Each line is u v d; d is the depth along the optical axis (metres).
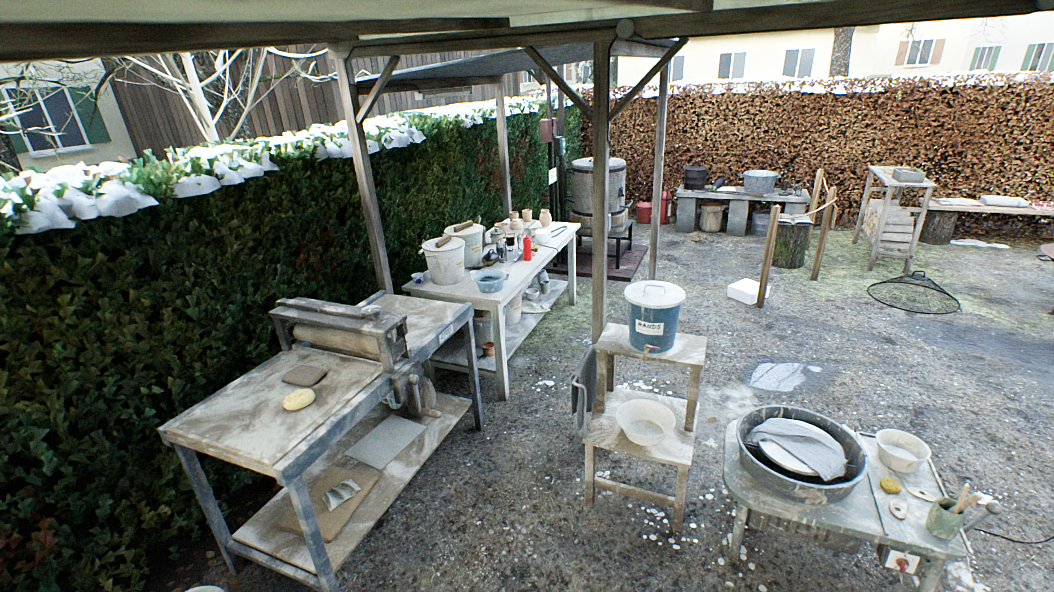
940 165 5.761
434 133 3.530
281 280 2.448
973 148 5.404
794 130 5.930
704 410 3.008
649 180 6.779
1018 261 4.919
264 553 2.222
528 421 2.984
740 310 4.202
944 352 3.479
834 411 2.948
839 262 5.095
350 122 2.524
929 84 5.250
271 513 2.171
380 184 3.110
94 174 1.785
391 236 3.204
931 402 2.986
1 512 1.608
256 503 2.488
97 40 0.812
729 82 5.938
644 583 2.017
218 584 2.093
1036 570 1.996
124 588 2.093
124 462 1.965
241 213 2.249
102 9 0.489
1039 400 2.961
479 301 2.882
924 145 5.633
